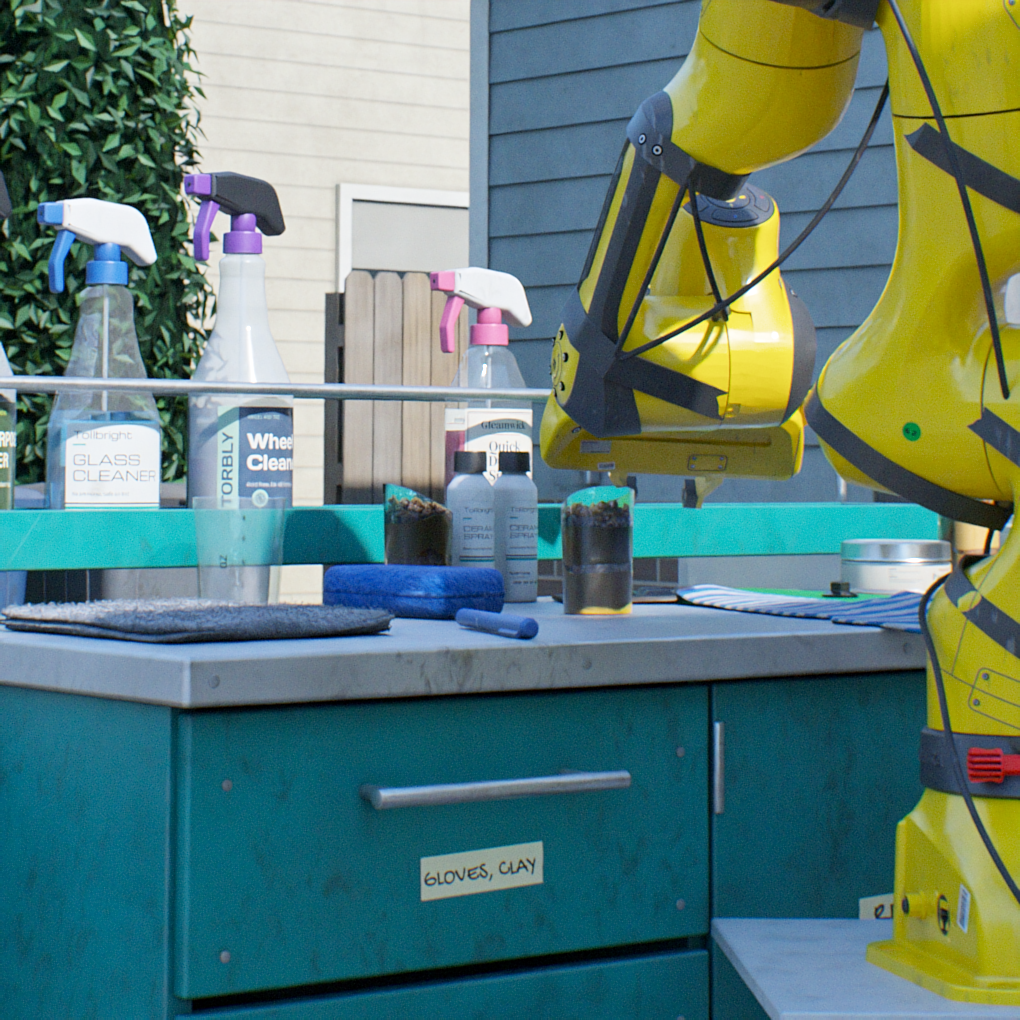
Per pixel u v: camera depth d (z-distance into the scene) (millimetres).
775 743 2064
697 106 2002
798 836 2071
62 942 1858
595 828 1960
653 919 1985
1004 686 1791
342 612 1969
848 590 2474
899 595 2234
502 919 1907
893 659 2111
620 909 1968
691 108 2005
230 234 2443
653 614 2259
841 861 2095
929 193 1807
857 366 1862
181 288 9603
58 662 1863
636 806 1983
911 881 1825
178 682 1756
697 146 2005
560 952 1936
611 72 8477
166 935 1769
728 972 2022
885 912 2117
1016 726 1787
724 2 1972
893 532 2803
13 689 1923
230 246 2441
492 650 1892
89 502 2322
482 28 8920
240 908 1787
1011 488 1817
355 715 1848
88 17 9465
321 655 1812
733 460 2308
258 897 1795
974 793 1779
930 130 1797
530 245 8710
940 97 1790
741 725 2045
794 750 2074
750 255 2122
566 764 1949
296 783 1818
